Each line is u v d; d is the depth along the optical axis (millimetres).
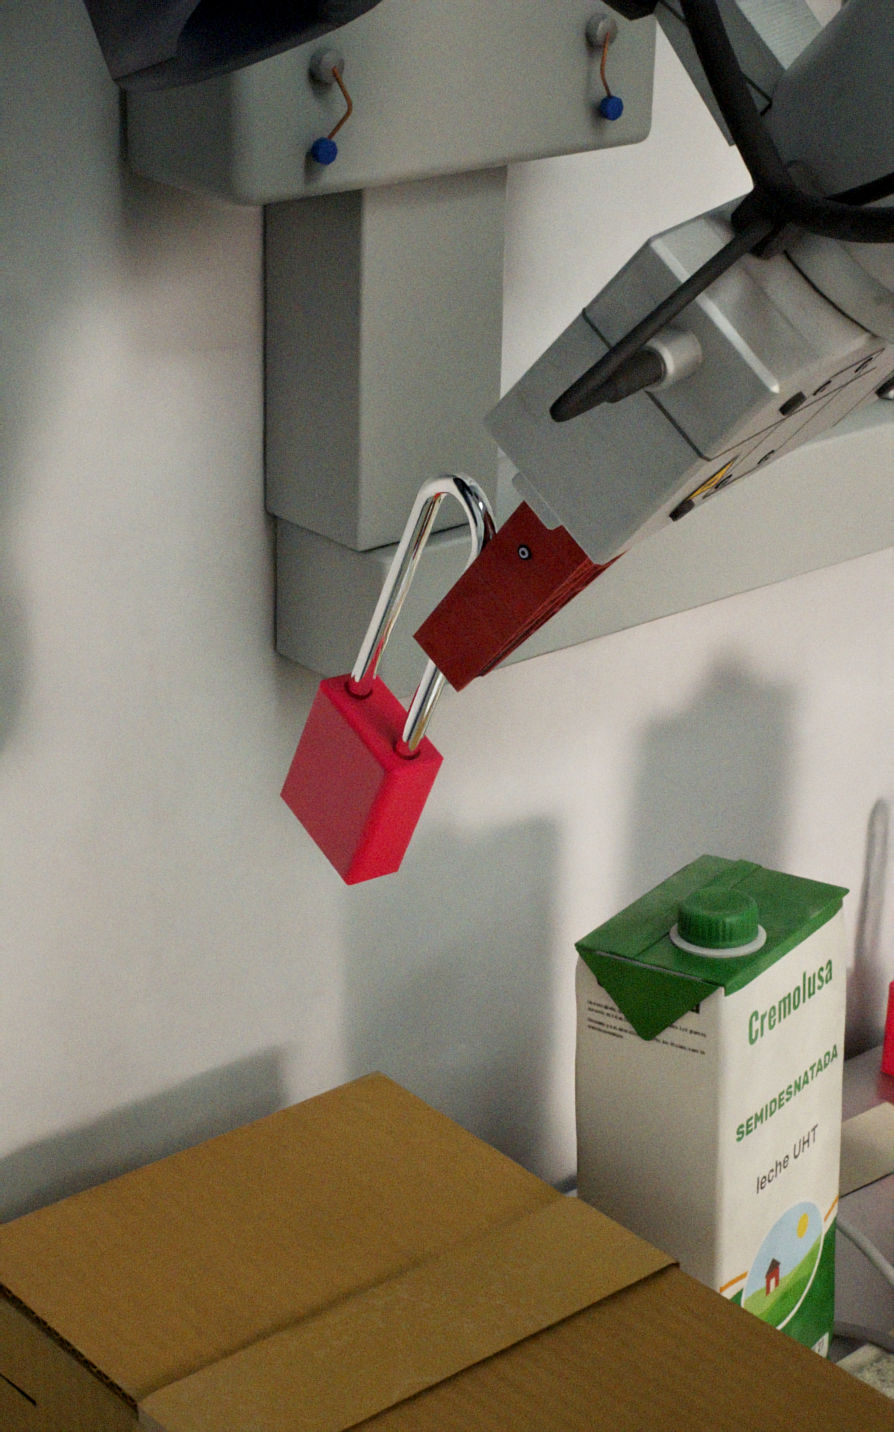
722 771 1135
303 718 971
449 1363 822
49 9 813
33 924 920
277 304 894
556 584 660
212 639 932
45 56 817
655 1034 912
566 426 580
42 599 880
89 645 898
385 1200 903
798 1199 970
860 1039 1263
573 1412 804
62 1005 940
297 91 804
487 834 1053
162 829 944
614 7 591
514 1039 1102
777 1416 804
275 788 973
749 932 914
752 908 916
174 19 600
